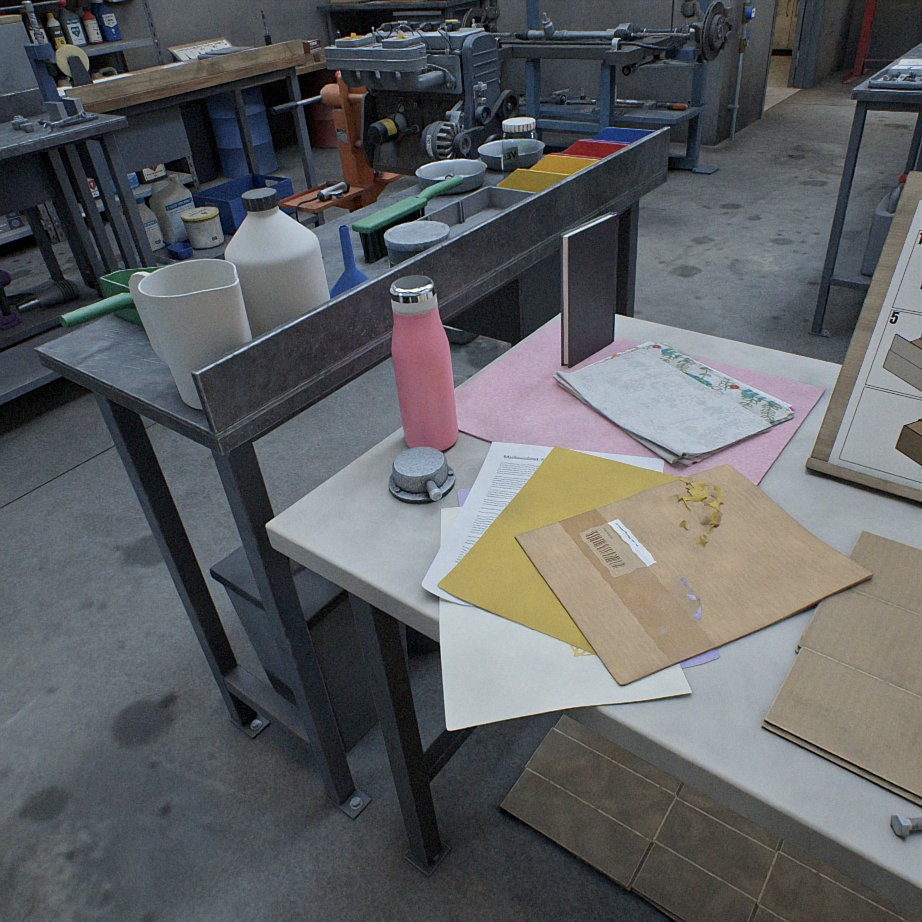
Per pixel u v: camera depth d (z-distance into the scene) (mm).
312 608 1260
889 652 655
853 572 727
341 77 2716
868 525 796
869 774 571
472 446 978
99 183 2965
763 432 942
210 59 3116
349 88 2765
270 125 5838
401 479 887
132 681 1704
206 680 1688
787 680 641
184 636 1802
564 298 1060
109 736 1589
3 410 2800
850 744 588
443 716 1559
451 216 1360
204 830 1402
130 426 1155
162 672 1718
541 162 1468
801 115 5371
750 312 2933
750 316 2905
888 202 2487
